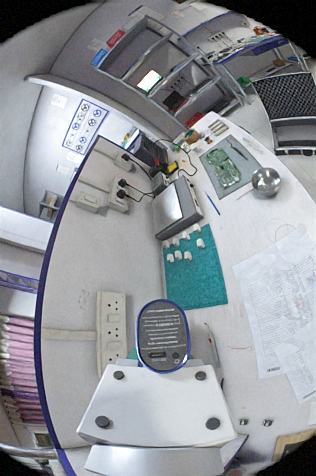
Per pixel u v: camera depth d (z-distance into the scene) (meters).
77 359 0.268
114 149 0.762
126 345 0.340
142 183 0.790
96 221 0.486
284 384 0.129
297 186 0.233
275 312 0.235
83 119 1.599
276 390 0.135
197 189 0.550
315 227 0.190
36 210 3.366
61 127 1.634
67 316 0.307
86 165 0.556
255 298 0.288
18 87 0.473
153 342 0.068
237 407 0.181
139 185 0.760
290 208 0.252
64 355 0.254
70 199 0.431
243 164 0.386
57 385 0.199
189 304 0.444
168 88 1.253
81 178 0.495
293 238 0.238
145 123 1.616
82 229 0.437
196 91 1.085
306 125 0.450
